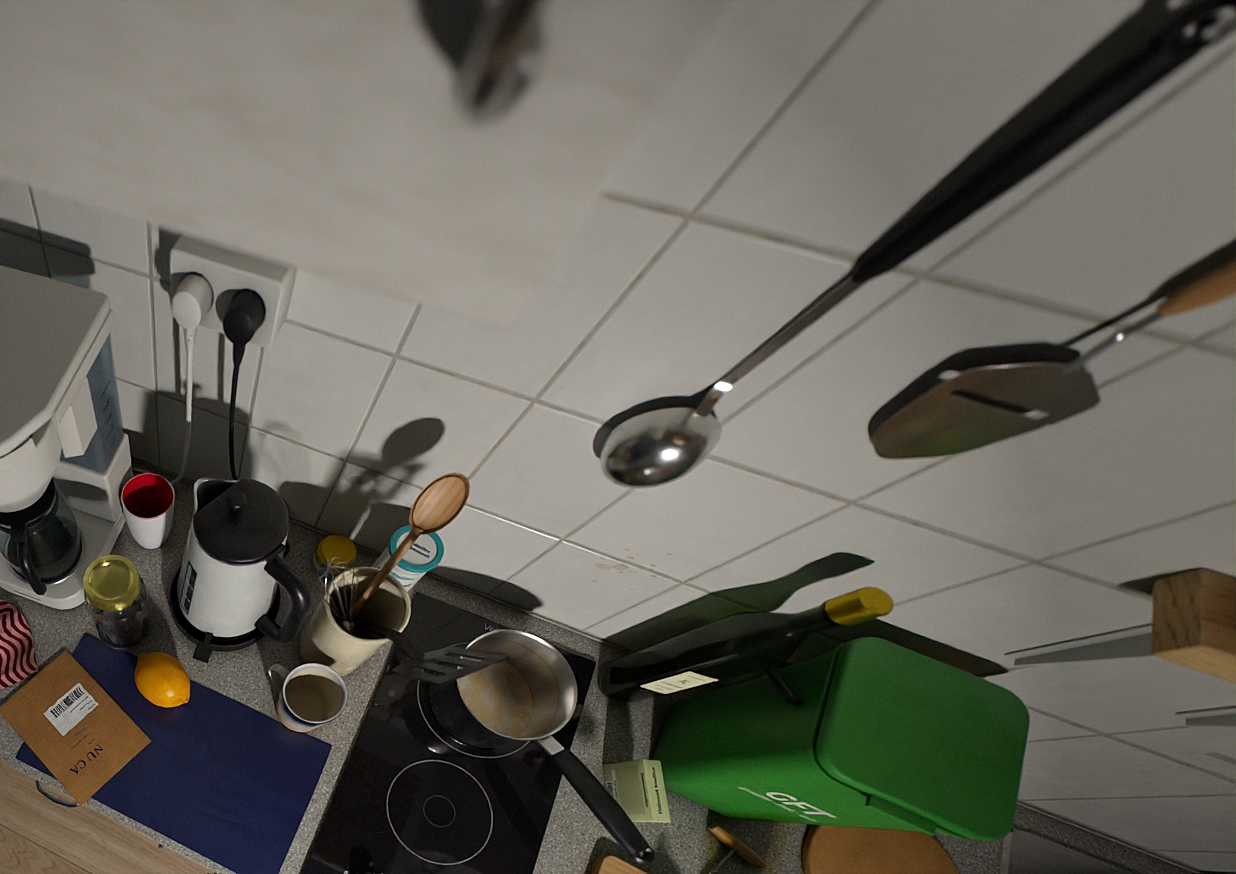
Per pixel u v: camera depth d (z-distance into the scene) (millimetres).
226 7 143
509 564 677
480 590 748
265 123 162
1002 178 262
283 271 452
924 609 487
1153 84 224
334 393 567
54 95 181
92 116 182
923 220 287
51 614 779
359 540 771
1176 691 452
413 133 149
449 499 522
